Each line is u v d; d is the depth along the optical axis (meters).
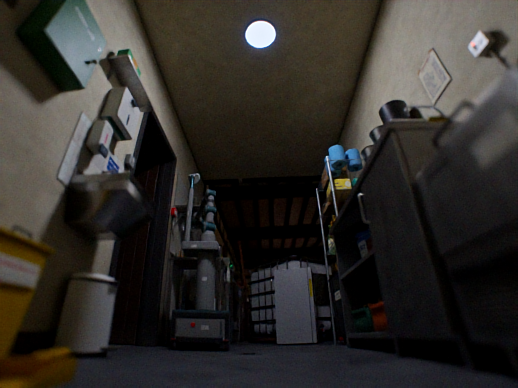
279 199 6.510
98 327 1.191
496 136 0.576
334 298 2.458
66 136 1.389
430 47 1.619
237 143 4.021
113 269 1.790
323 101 3.298
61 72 1.244
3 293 0.726
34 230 1.145
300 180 4.937
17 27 1.072
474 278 0.660
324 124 3.663
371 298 1.977
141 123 2.382
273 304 3.988
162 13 2.314
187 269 3.341
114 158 1.901
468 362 0.701
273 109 3.427
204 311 2.094
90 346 1.135
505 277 0.580
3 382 0.600
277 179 4.908
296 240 9.189
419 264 0.912
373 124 2.663
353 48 2.638
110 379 0.657
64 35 1.174
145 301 2.520
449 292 0.787
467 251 0.696
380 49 2.340
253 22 2.394
